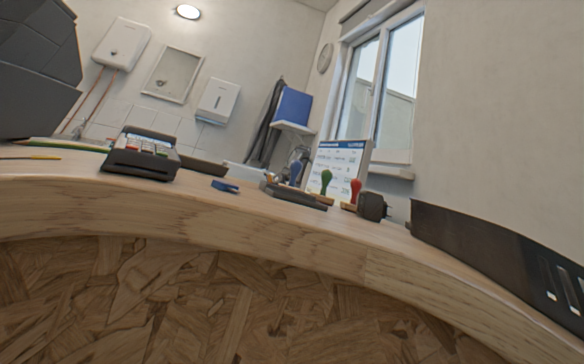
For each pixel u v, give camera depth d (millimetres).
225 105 2873
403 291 378
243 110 3033
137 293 339
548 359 413
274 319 365
